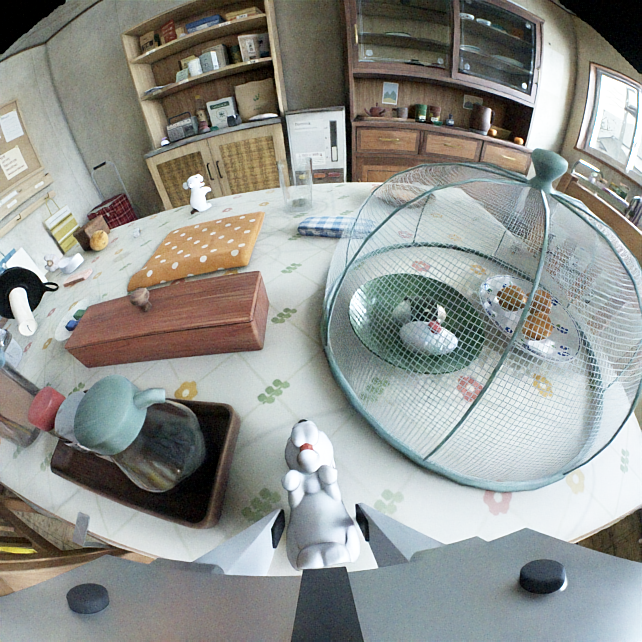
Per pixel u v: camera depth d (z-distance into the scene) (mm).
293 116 957
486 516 141
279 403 208
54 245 1183
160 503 162
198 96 984
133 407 104
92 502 165
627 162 495
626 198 617
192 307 221
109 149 1196
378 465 172
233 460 183
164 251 395
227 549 67
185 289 240
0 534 633
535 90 591
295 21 651
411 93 1002
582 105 552
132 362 250
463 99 953
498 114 963
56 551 231
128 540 149
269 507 162
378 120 1042
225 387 222
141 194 1576
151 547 147
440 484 159
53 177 992
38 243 1044
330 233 355
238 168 1199
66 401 134
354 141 1067
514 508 140
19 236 879
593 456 110
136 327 216
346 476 170
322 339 236
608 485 126
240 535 82
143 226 533
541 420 173
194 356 247
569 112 701
